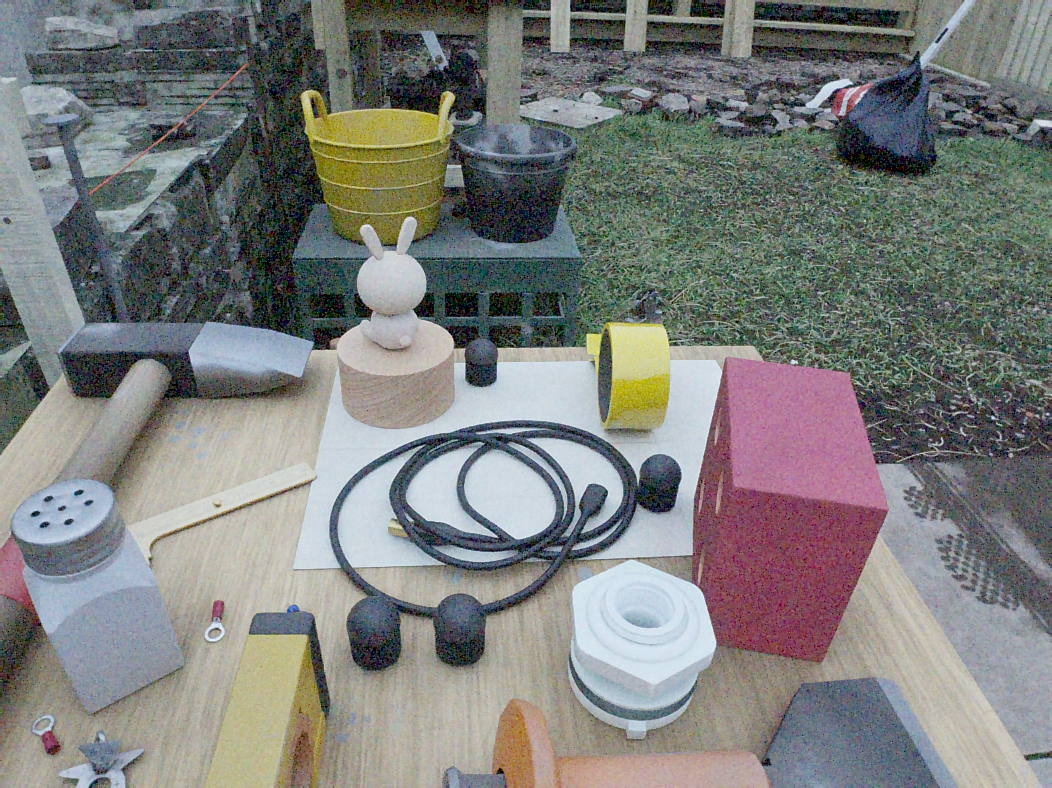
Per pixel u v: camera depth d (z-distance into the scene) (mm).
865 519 307
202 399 528
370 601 341
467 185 1486
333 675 345
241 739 251
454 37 5351
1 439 656
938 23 5242
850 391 375
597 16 5277
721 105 3437
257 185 1554
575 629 321
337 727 323
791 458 328
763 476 317
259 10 1574
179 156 1227
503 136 1583
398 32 5292
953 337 1771
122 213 1003
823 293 1929
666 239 2205
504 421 510
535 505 448
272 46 1660
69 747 308
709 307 1850
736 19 5033
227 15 1453
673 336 1701
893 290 1974
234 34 1479
